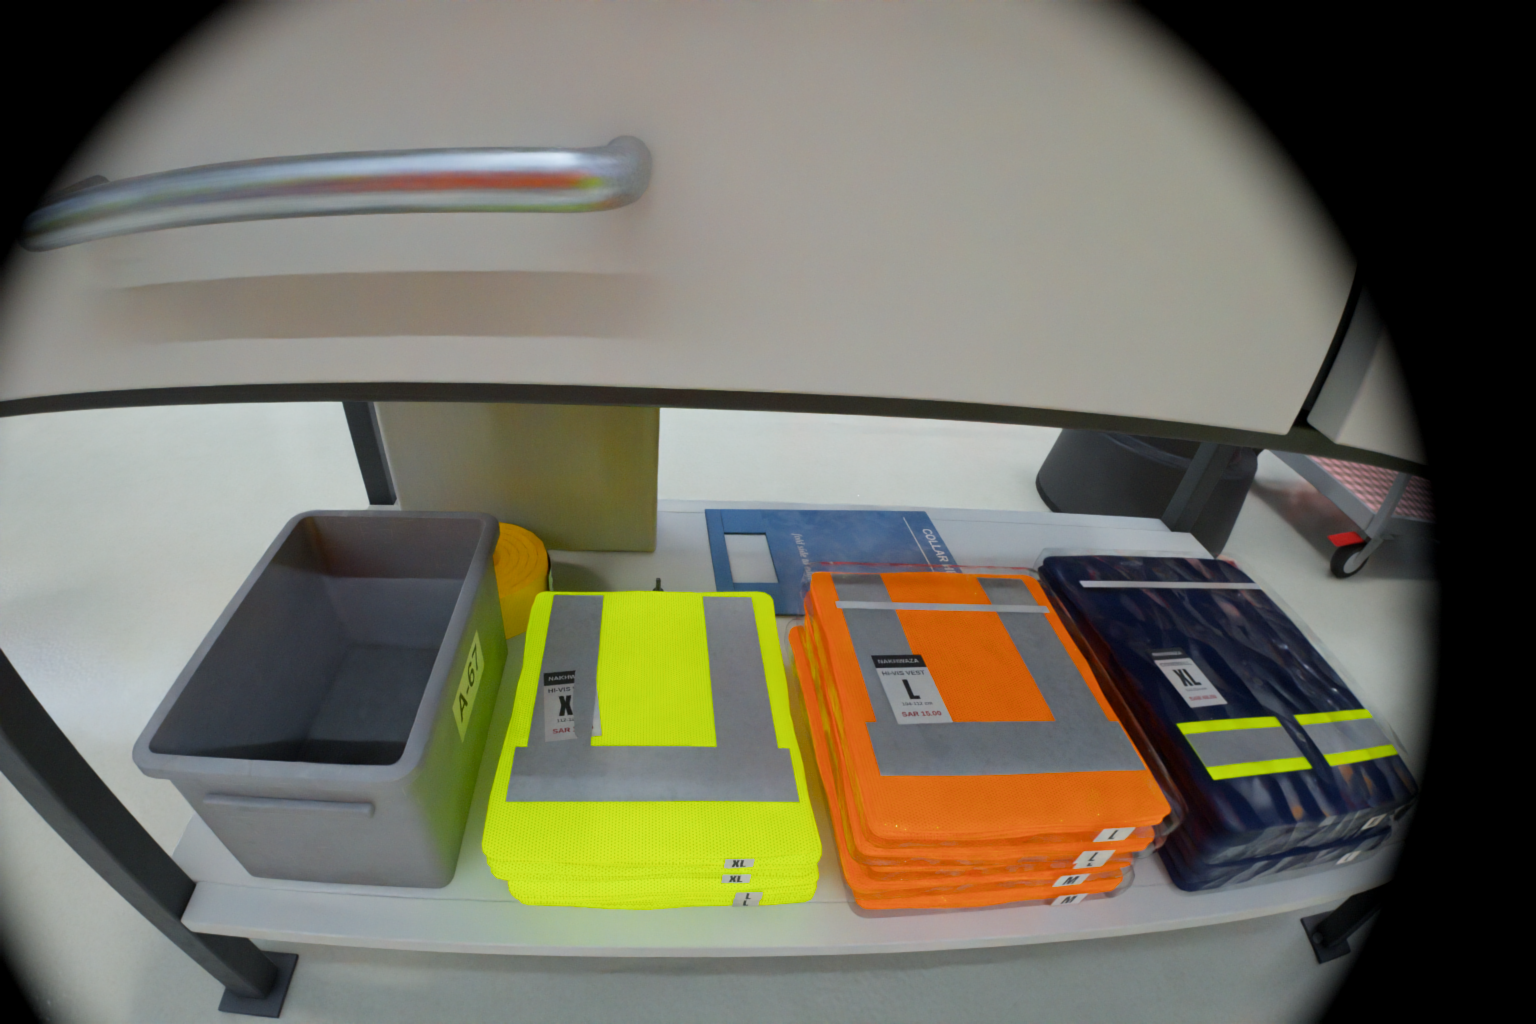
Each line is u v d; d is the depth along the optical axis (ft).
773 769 1.675
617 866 1.517
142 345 0.558
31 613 3.239
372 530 2.012
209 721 1.523
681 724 1.769
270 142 0.459
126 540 3.774
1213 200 0.490
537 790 1.593
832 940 1.632
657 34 0.428
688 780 1.633
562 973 2.113
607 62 0.440
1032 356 0.590
